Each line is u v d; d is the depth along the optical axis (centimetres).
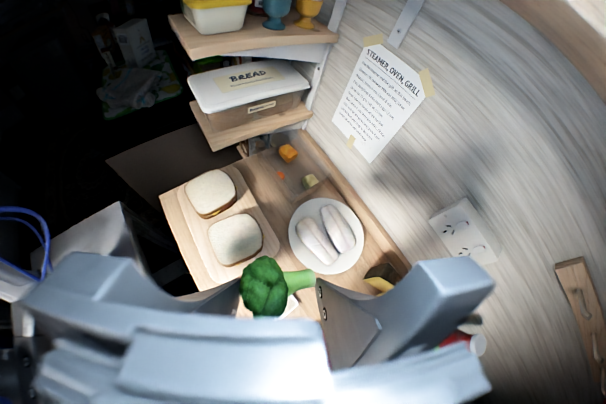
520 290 24.1
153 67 60.8
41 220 14.9
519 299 24.5
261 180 52.4
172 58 65.9
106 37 54.2
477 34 16.9
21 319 5.5
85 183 114.7
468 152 25.3
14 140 105.6
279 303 11.2
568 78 11.0
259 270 11.8
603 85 6.1
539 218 19.3
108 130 46.0
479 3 14.6
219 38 23.8
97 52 60.6
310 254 45.4
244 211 46.1
